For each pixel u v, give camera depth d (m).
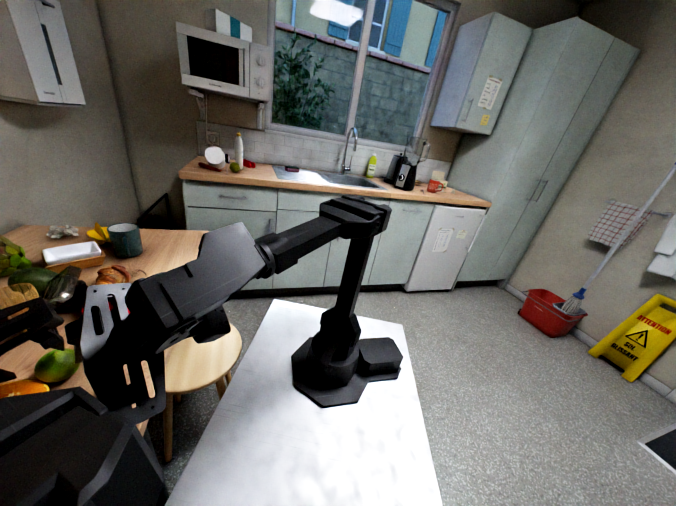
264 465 0.442
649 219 1.717
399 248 1.981
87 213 1.244
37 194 0.949
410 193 1.789
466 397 1.402
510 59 1.779
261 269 0.261
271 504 0.399
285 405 0.542
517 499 1.013
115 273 0.656
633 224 1.649
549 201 2.229
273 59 1.687
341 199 0.436
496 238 2.260
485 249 2.289
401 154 2.008
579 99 1.800
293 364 0.628
